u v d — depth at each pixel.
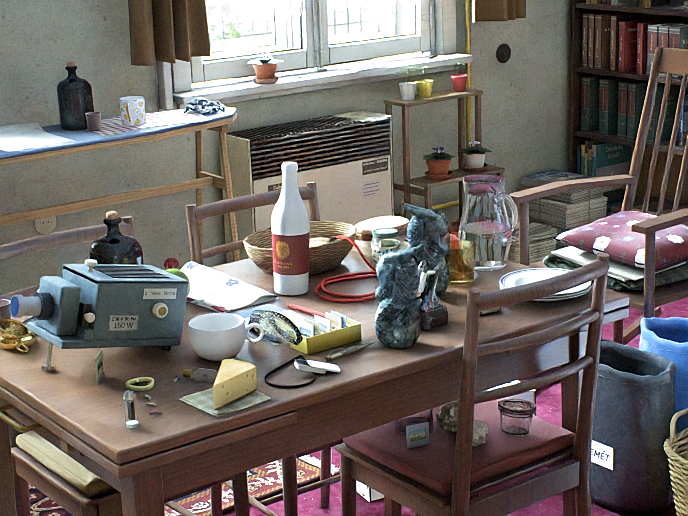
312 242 3.122
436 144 5.700
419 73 5.542
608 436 3.476
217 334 2.503
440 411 3.007
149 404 2.343
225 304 2.859
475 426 2.814
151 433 2.227
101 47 4.684
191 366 2.522
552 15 5.956
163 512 2.295
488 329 2.665
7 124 4.534
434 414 2.990
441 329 2.674
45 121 4.614
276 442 2.432
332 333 2.583
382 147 5.217
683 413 3.395
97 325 2.485
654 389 3.405
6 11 4.453
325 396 2.396
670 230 4.123
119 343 2.521
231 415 2.288
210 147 5.031
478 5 5.439
